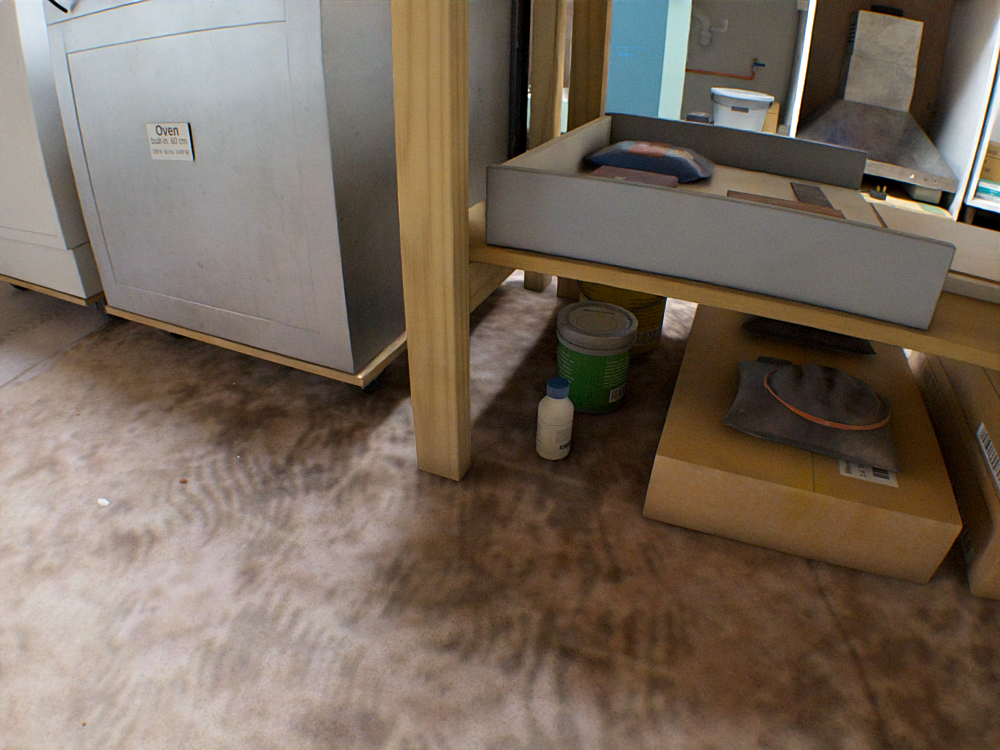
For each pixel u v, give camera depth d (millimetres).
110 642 508
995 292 551
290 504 699
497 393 919
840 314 507
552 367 988
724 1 2096
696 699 493
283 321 774
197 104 654
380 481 742
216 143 672
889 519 569
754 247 517
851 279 494
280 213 686
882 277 481
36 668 466
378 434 824
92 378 921
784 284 522
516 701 495
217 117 652
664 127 956
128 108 701
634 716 481
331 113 599
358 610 574
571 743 460
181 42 618
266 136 639
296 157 638
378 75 657
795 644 538
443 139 529
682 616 575
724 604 586
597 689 506
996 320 516
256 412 858
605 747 456
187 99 656
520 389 930
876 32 1746
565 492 734
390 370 969
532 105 1055
